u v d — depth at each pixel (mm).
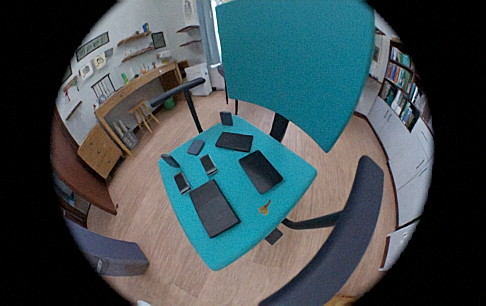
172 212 606
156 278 241
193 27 914
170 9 621
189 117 1345
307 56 152
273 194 265
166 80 1505
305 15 86
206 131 447
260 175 288
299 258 375
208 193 257
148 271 261
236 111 1124
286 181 284
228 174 314
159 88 1529
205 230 216
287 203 245
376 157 676
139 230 475
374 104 820
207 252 179
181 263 377
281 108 302
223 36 233
